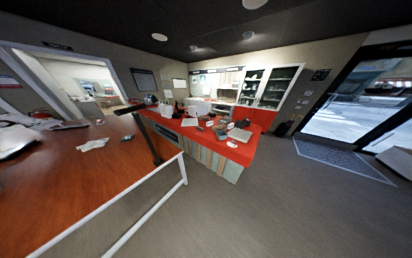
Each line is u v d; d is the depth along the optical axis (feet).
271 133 7.573
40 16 3.495
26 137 2.672
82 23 3.837
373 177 3.980
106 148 2.317
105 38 5.067
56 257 1.959
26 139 2.581
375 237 2.351
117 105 15.683
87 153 2.136
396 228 2.516
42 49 3.999
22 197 1.296
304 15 3.081
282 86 6.176
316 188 3.472
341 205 2.982
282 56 5.591
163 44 5.607
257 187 3.447
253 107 6.731
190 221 2.534
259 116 6.759
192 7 2.895
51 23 3.897
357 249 2.166
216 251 2.085
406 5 2.619
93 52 5.083
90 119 4.117
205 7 2.881
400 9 2.752
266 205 2.927
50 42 4.096
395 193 3.380
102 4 2.881
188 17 3.325
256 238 2.281
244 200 3.040
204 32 4.227
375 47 3.928
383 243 2.262
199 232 2.349
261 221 2.574
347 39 4.147
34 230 1.013
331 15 3.049
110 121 3.964
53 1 2.825
